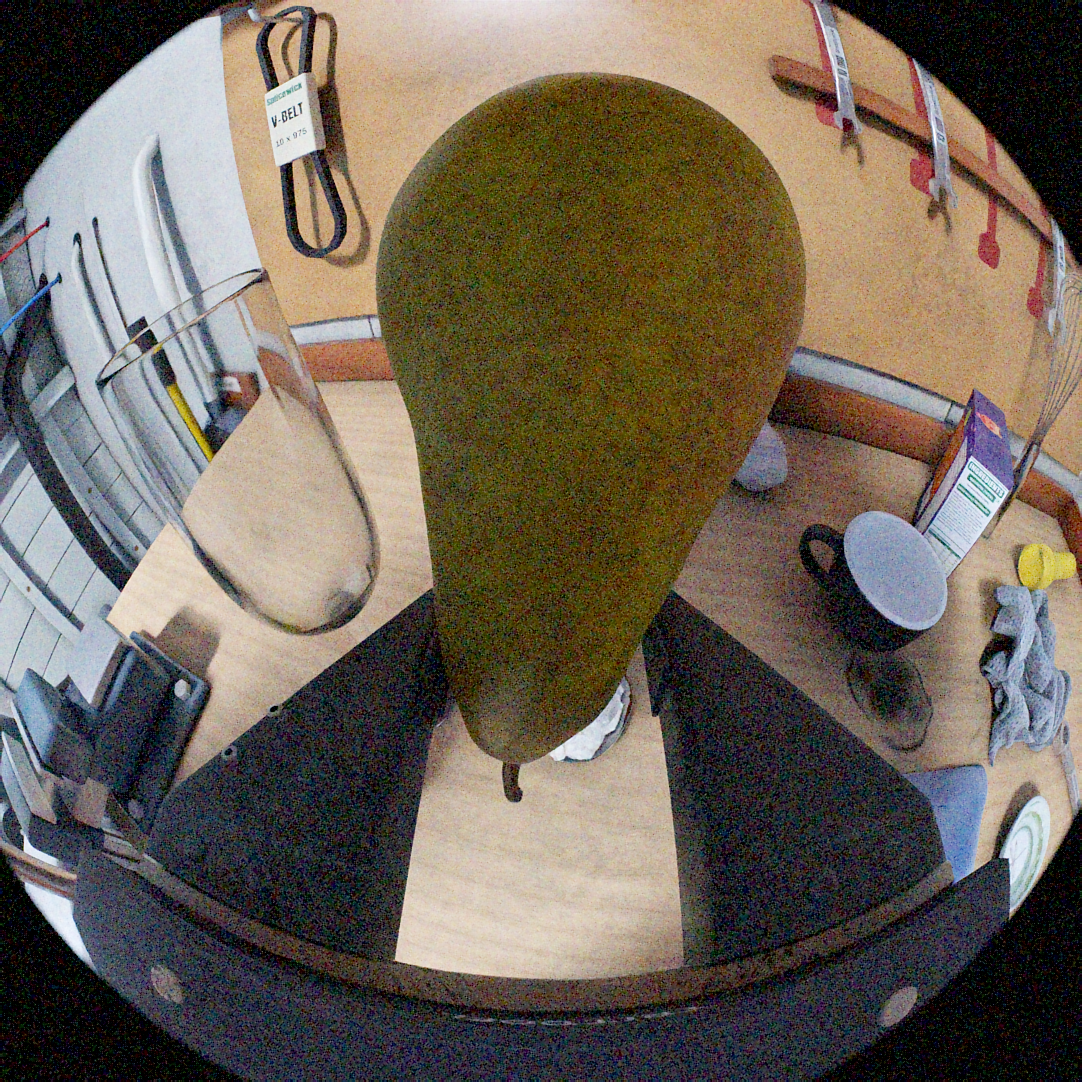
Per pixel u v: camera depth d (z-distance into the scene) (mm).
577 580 56
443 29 151
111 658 173
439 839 181
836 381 327
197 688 224
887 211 177
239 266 383
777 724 55
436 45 166
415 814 62
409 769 62
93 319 446
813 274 253
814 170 184
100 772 143
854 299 251
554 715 69
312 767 53
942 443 296
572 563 55
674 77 164
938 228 157
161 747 193
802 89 129
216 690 236
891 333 255
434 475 59
